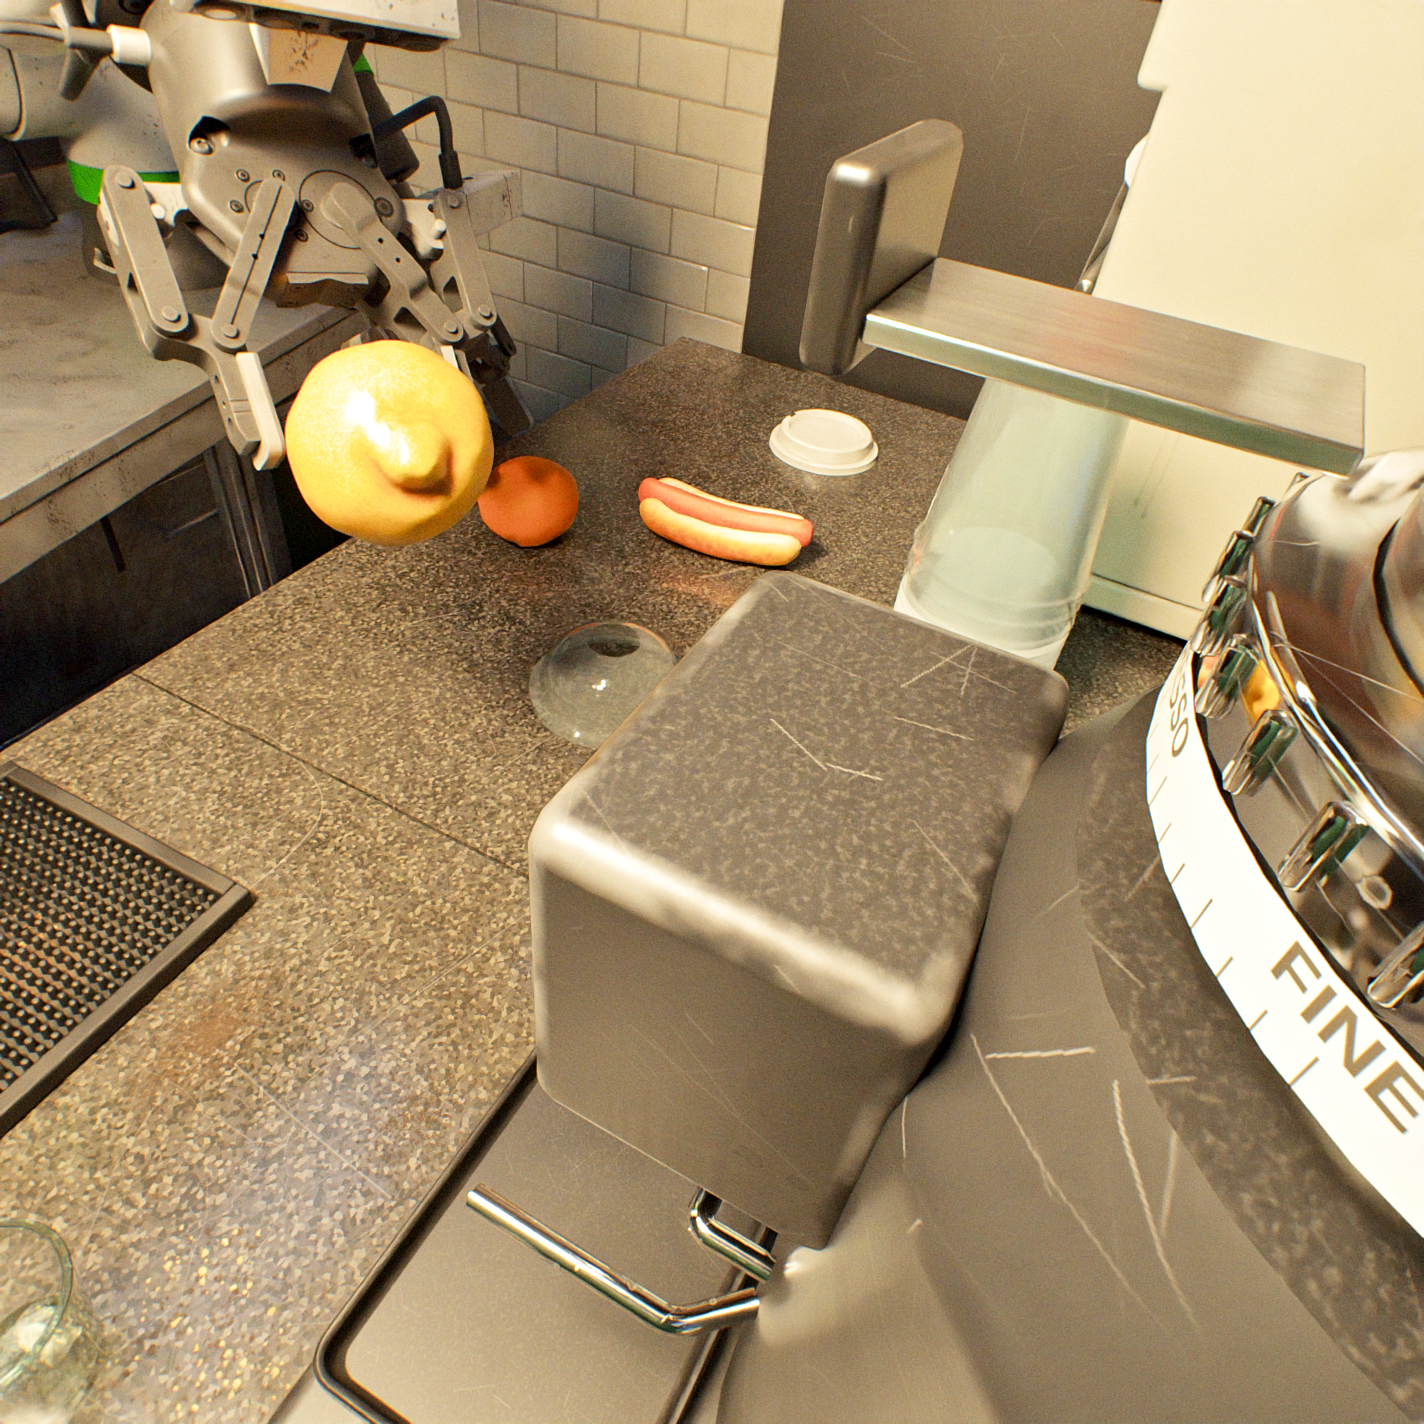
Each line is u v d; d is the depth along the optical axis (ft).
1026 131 2.572
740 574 2.276
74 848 1.517
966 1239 0.355
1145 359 0.307
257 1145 1.227
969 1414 0.353
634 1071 0.493
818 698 0.496
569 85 5.151
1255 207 1.659
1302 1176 0.299
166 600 5.736
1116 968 0.350
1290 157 1.600
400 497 1.118
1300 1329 0.271
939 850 0.427
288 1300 1.105
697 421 2.845
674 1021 0.445
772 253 3.076
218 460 4.286
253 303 1.174
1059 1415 0.316
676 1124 0.505
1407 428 1.734
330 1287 1.118
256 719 1.780
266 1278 1.119
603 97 5.100
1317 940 0.263
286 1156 1.220
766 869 0.410
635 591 2.187
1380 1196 0.296
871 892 0.407
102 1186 1.175
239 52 1.135
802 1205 0.489
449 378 1.129
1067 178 2.589
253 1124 1.245
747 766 0.455
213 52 1.133
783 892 0.402
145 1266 1.117
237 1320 1.086
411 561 2.192
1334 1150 0.306
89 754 1.680
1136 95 2.421
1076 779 0.430
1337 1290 0.275
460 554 2.230
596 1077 0.519
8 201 4.138
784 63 2.753
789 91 2.788
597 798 0.431
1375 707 0.271
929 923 0.397
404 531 1.153
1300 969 0.267
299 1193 1.190
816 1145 0.448
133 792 1.627
